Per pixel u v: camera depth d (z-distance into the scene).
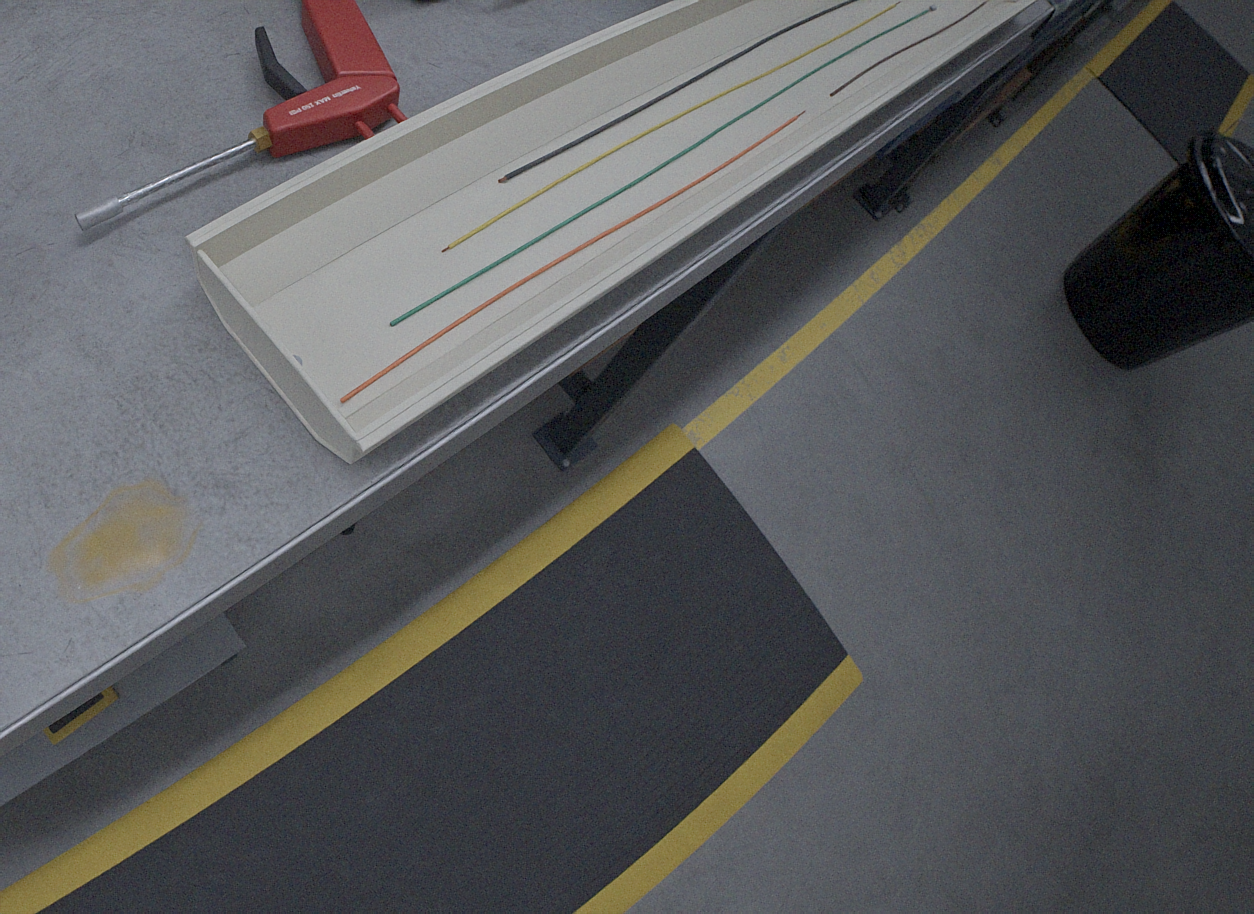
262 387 0.359
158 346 0.369
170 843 1.156
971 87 0.799
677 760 1.122
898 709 1.107
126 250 0.386
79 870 1.154
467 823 1.129
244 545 0.338
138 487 0.349
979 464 1.213
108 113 0.416
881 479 1.226
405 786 1.153
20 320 0.379
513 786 1.138
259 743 1.190
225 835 1.154
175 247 0.384
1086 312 1.237
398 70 0.411
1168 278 0.987
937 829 1.037
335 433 0.321
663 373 1.318
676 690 1.154
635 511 1.242
